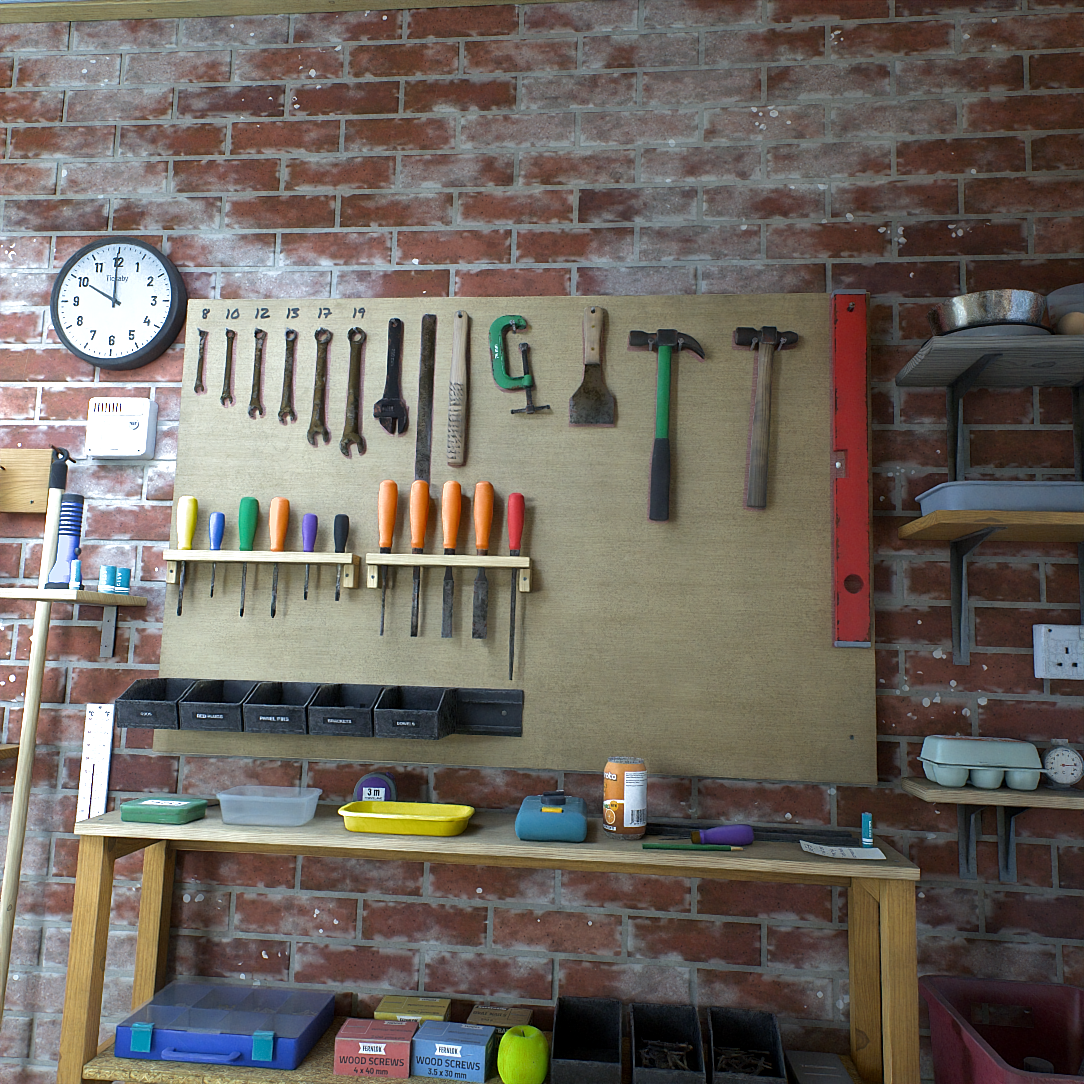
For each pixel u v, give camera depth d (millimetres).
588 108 1707
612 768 1379
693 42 1699
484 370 1621
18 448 1737
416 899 1560
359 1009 1544
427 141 1730
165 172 1779
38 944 1615
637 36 1712
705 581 1534
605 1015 1443
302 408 1647
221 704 1426
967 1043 1221
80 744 1653
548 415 1598
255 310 1680
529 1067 1296
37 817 1644
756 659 1510
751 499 1517
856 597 1483
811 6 1684
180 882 1605
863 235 1620
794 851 1324
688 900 1512
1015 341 1371
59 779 1652
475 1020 1425
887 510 1560
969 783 1442
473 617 1542
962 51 1644
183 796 1624
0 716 1674
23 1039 1597
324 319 1664
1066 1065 1392
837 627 1482
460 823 1357
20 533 1715
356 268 1716
